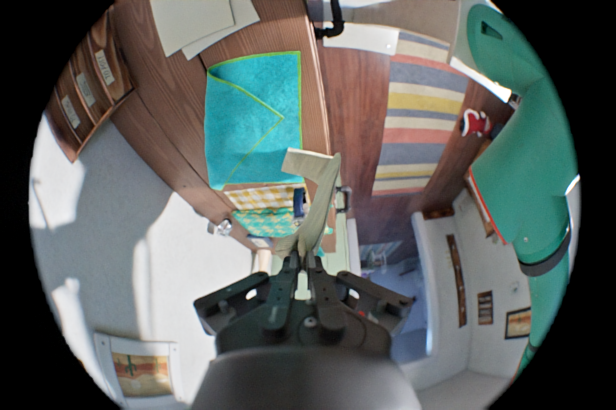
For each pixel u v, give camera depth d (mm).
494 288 909
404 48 584
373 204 1993
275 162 308
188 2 60
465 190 1600
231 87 179
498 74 66
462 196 1672
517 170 66
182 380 202
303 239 160
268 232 562
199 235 481
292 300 90
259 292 110
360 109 995
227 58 148
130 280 210
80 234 105
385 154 1314
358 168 1481
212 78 155
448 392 474
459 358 883
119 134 199
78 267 83
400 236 2973
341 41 615
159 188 337
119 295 166
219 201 428
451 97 758
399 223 2467
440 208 2070
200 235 486
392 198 1875
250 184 368
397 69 712
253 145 270
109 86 80
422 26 152
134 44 74
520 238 72
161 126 217
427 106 879
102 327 83
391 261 4943
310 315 76
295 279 121
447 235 1864
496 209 96
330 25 539
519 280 542
